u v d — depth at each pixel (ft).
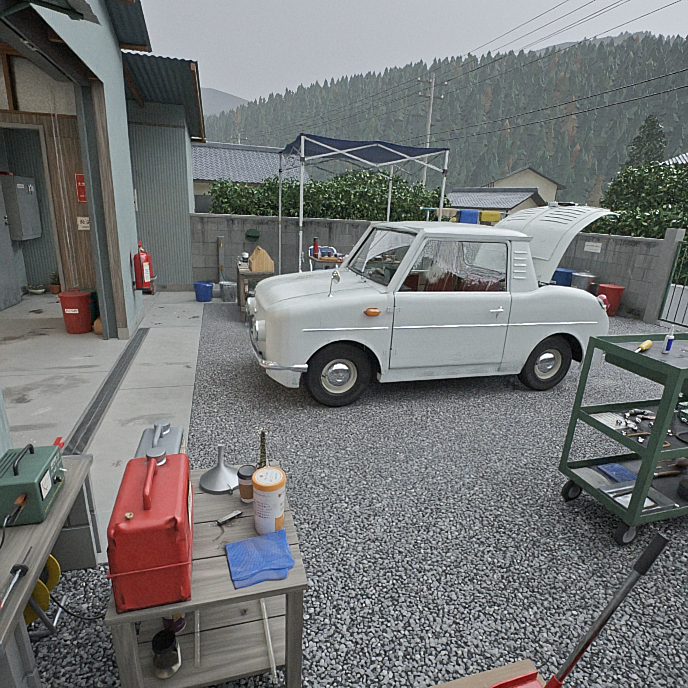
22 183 17.749
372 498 6.963
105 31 12.166
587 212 10.999
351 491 7.084
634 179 56.758
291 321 8.892
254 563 3.618
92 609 4.791
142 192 20.381
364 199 31.680
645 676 4.342
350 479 7.400
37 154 18.794
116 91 13.456
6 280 17.143
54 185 14.715
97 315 16.375
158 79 16.720
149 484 3.131
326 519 6.416
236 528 4.029
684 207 53.352
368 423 9.394
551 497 7.177
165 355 12.866
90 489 5.267
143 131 19.628
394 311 9.382
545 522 6.577
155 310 18.094
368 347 10.135
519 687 3.779
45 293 20.225
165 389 10.539
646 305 20.740
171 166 20.374
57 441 4.847
